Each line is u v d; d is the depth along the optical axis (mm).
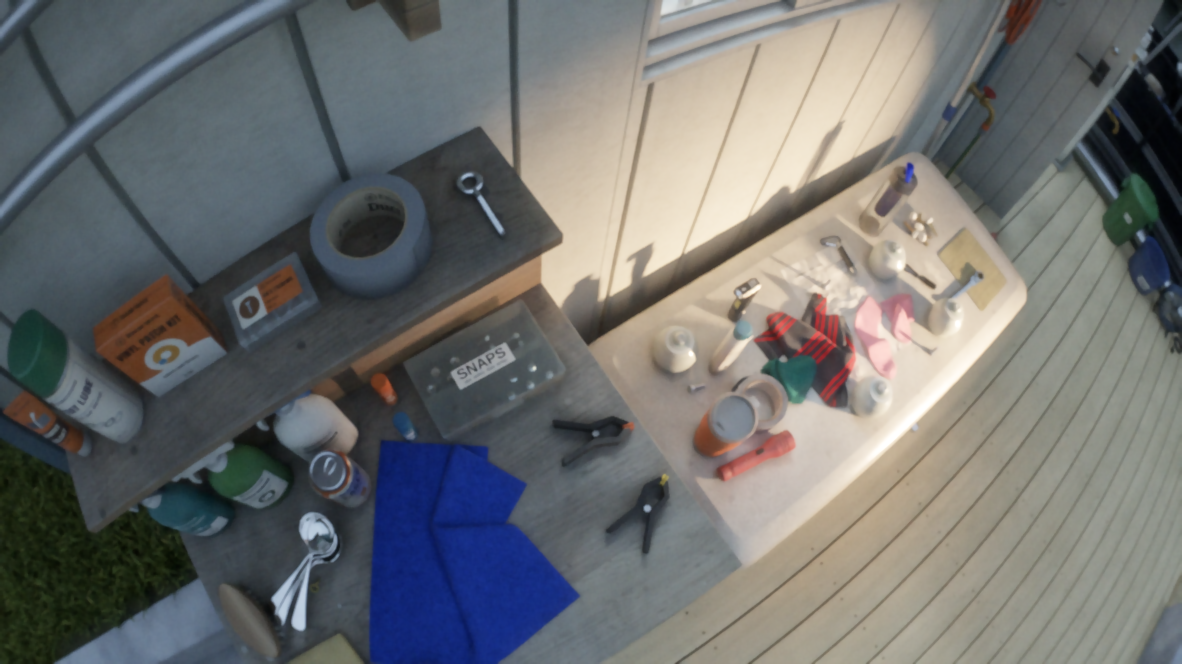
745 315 1385
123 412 496
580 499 922
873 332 1390
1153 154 2401
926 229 1523
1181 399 2073
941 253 1497
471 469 918
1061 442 1940
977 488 1859
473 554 869
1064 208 2409
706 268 1662
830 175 1632
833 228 1493
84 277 454
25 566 1161
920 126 1773
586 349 1008
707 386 1319
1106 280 2276
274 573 838
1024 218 2336
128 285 513
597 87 755
